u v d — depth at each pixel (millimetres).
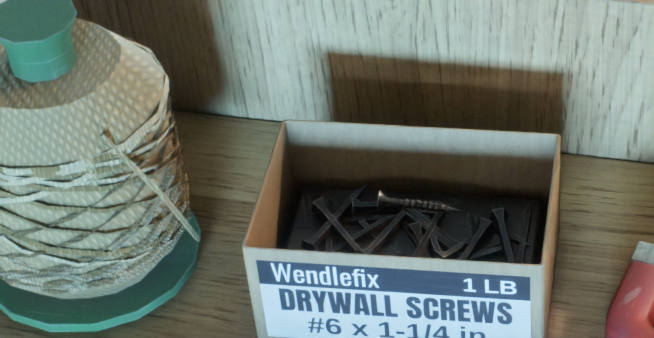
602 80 682
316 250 638
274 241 647
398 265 597
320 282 607
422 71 698
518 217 651
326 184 674
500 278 595
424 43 687
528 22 669
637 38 664
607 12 658
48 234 606
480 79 694
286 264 603
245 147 720
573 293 650
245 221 686
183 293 656
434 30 682
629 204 686
